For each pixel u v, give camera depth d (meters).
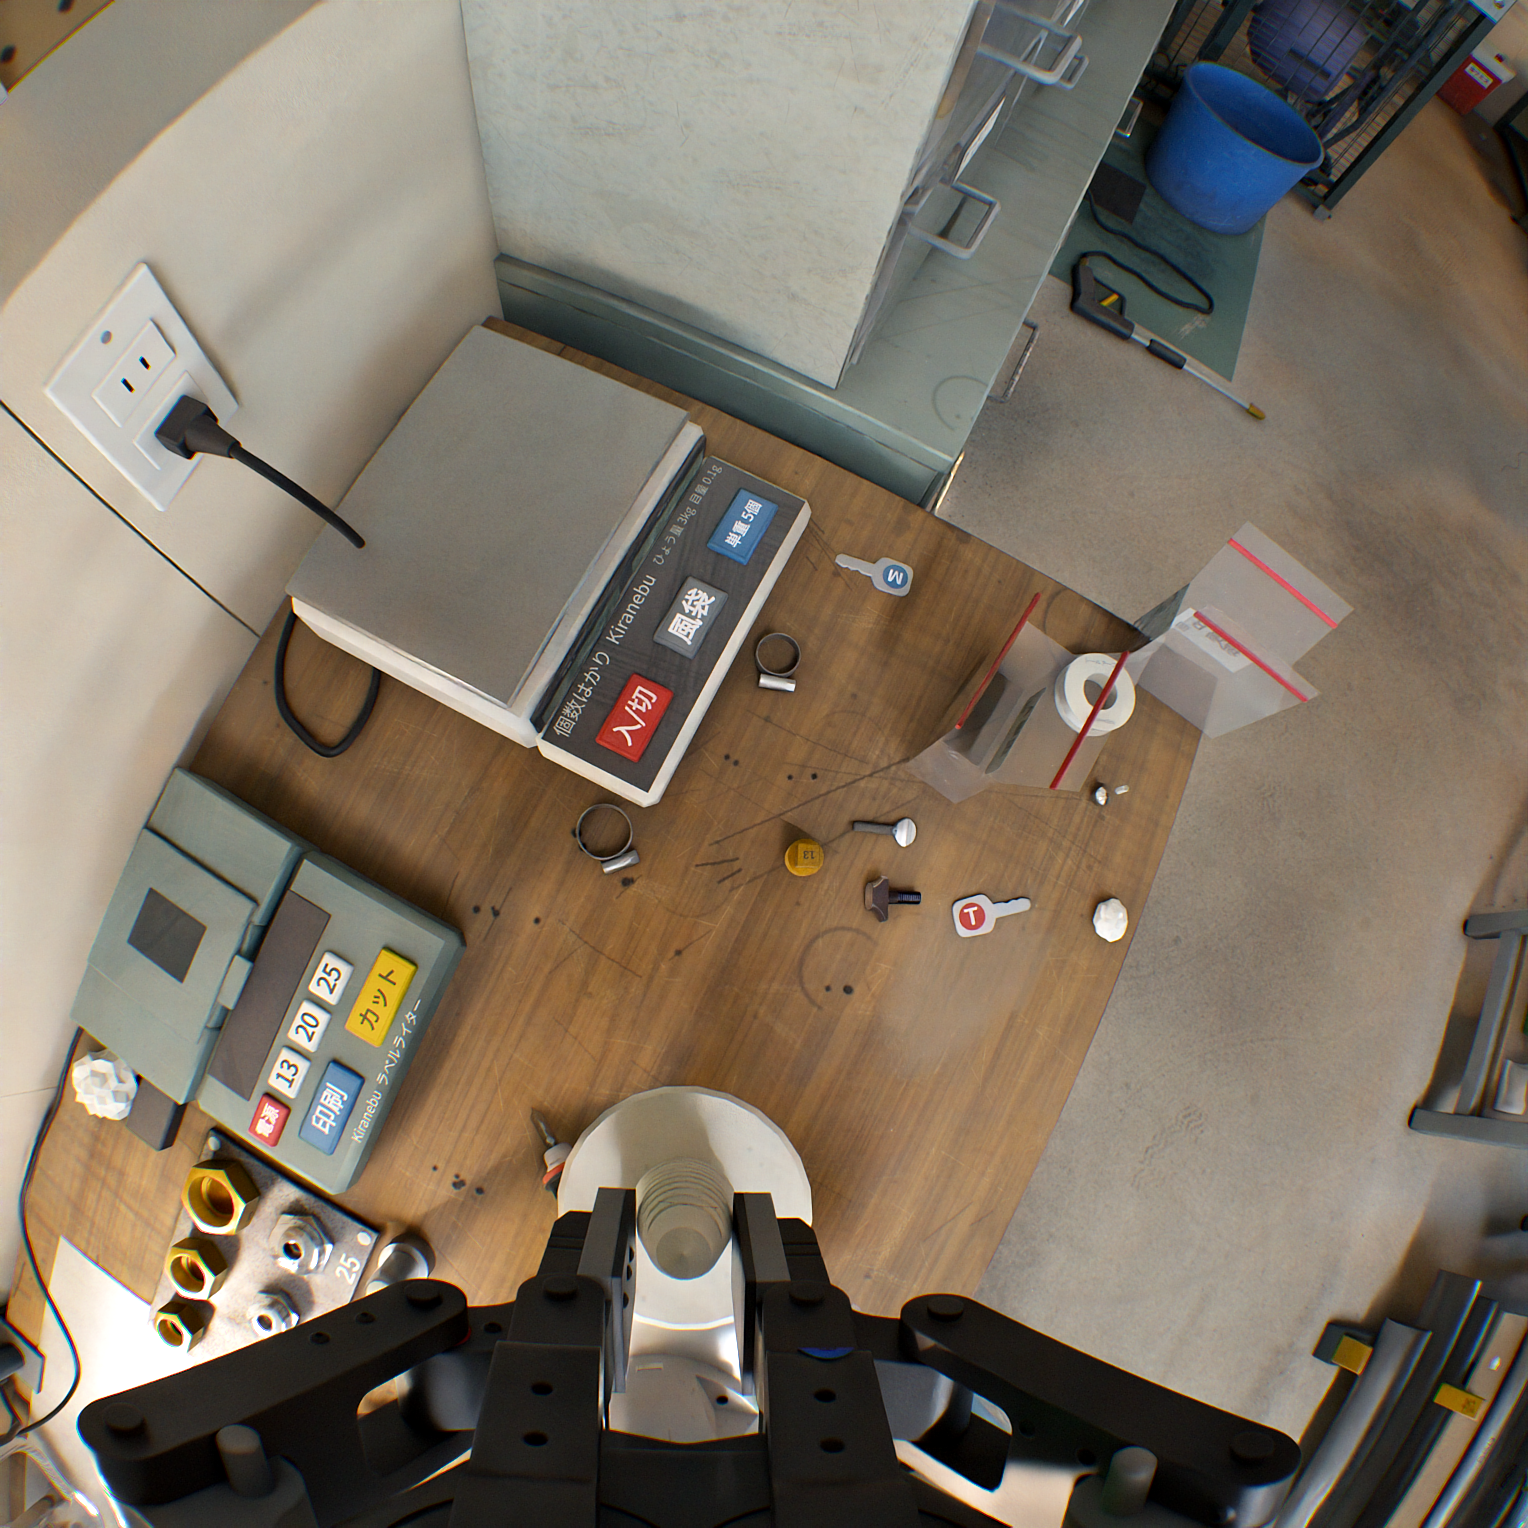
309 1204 0.423
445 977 0.445
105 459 0.302
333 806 0.477
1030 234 0.605
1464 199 2.244
